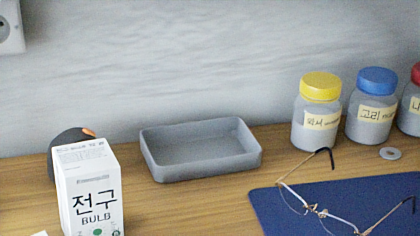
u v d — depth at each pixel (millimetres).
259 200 888
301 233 838
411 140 1011
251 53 969
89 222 781
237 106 1017
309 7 947
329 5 952
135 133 1003
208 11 915
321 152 984
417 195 900
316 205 841
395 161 968
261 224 851
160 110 990
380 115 964
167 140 993
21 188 911
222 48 953
